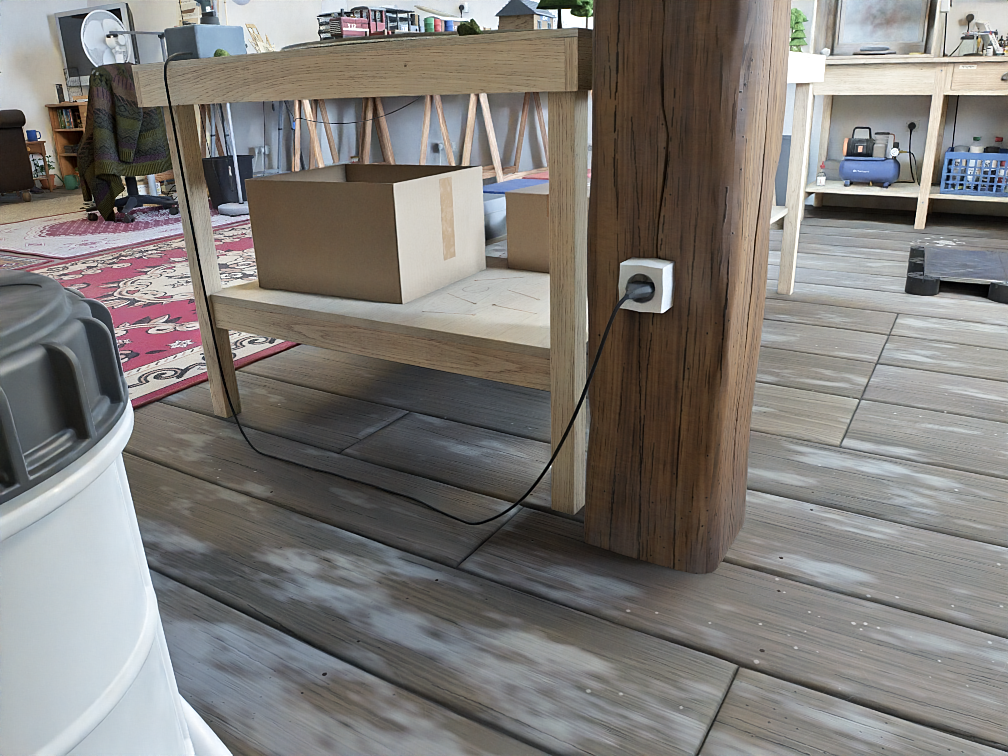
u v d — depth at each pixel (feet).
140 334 8.030
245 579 3.937
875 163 12.854
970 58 11.135
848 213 13.891
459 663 3.315
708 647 3.355
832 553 3.985
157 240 13.523
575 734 2.926
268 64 4.381
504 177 15.751
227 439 5.553
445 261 5.505
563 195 3.816
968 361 6.574
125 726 1.294
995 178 11.680
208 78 4.672
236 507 4.630
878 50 12.214
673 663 3.271
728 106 3.067
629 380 3.693
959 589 3.654
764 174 3.417
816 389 6.087
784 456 5.028
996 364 6.482
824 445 5.157
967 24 12.579
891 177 12.771
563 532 4.272
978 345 6.953
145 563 1.503
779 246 11.296
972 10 12.592
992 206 13.364
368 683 3.218
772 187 3.594
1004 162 12.171
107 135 14.580
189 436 5.620
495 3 17.094
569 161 3.740
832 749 2.803
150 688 1.393
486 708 3.065
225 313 5.580
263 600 3.770
